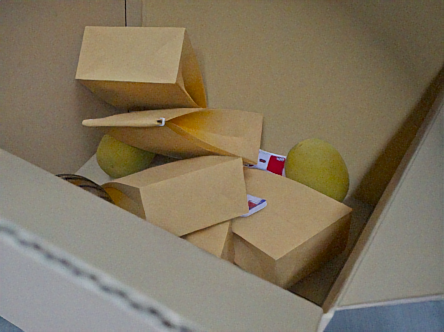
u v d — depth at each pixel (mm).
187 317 91
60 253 95
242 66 656
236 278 197
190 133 566
